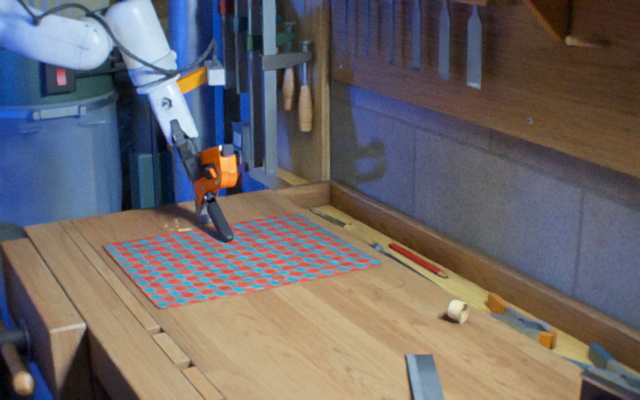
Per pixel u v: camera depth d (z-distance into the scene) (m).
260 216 1.622
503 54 1.311
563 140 1.224
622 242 1.172
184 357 1.108
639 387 1.074
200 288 1.309
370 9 1.612
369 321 1.205
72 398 1.213
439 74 1.410
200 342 1.148
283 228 1.554
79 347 1.201
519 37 1.275
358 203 1.729
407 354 1.104
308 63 1.841
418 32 1.443
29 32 1.382
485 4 1.249
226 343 1.145
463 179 1.471
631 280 1.165
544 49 1.232
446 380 1.046
